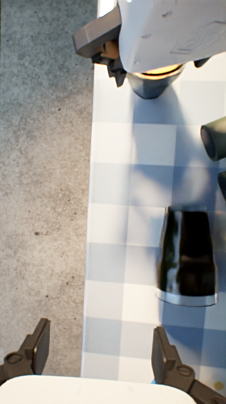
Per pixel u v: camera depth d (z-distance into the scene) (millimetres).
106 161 384
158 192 380
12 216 1195
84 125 1127
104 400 116
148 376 406
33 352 160
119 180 385
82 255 1177
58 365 1235
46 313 1218
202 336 392
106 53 218
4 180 1184
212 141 328
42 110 1140
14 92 1146
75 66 1110
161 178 378
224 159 367
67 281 1195
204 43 187
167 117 370
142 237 388
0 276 1226
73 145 1139
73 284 1193
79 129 1131
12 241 1205
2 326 1247
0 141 1171
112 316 403
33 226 1189
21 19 1116
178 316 393
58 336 1222
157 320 397
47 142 1150
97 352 411
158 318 396
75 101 1122
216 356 392
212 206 374
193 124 368
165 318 395
